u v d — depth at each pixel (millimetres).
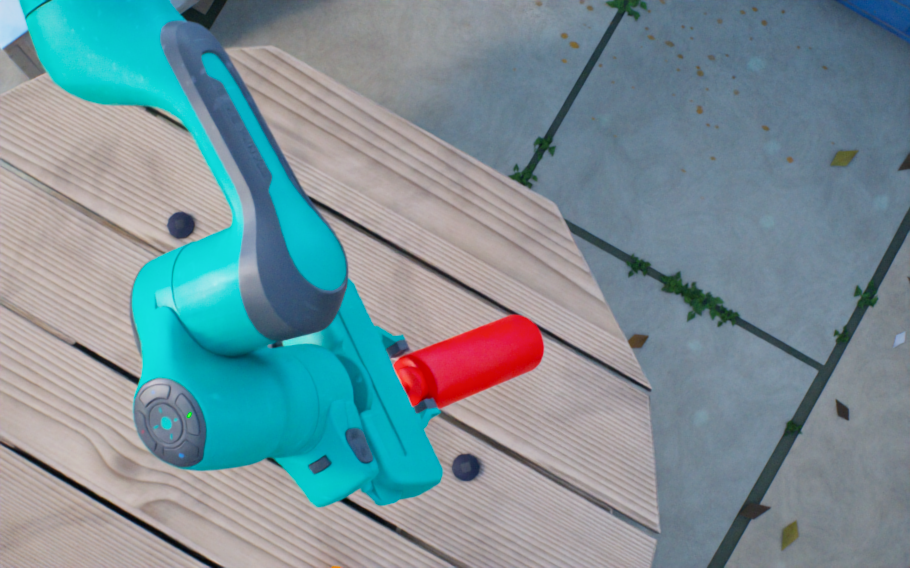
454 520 2005
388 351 1797
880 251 2599
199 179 2039
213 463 1550
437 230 2035
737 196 2605
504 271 2031
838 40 2628
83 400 2014
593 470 2011
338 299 1551
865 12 2611
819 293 2592
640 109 2616
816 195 2606
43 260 2029
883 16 2589
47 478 2006
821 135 2614
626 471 2011
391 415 1719
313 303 1529
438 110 2614
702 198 2604
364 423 1689
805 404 2580
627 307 2589
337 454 1637
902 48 2627
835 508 2564
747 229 2600
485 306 2027
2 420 2012
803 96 2619
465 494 2007
